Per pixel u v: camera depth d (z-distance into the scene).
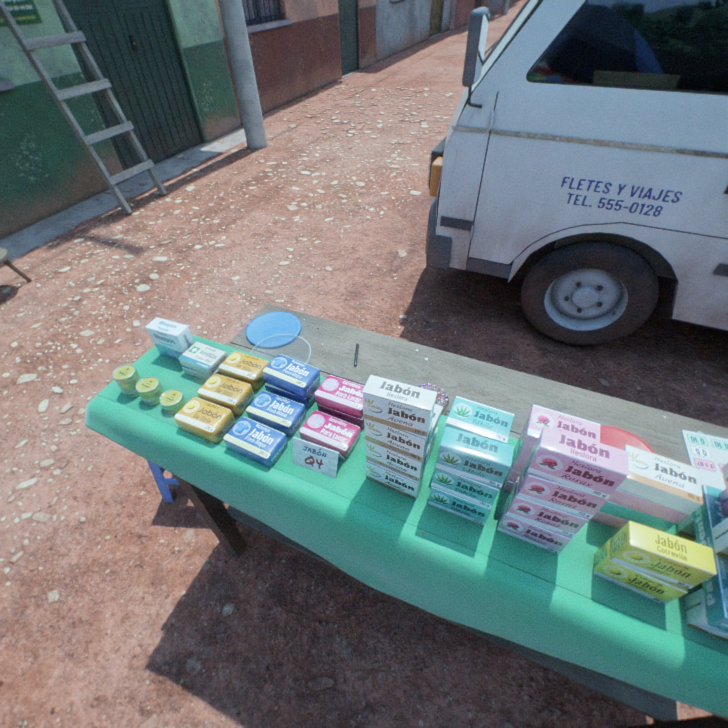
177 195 3.922
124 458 1.838
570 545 0.606
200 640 1.335
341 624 1.360
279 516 0.731
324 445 0.718
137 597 1.429
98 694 1.239
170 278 2.887
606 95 1.497
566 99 1.551
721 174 1.497
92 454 1.857
